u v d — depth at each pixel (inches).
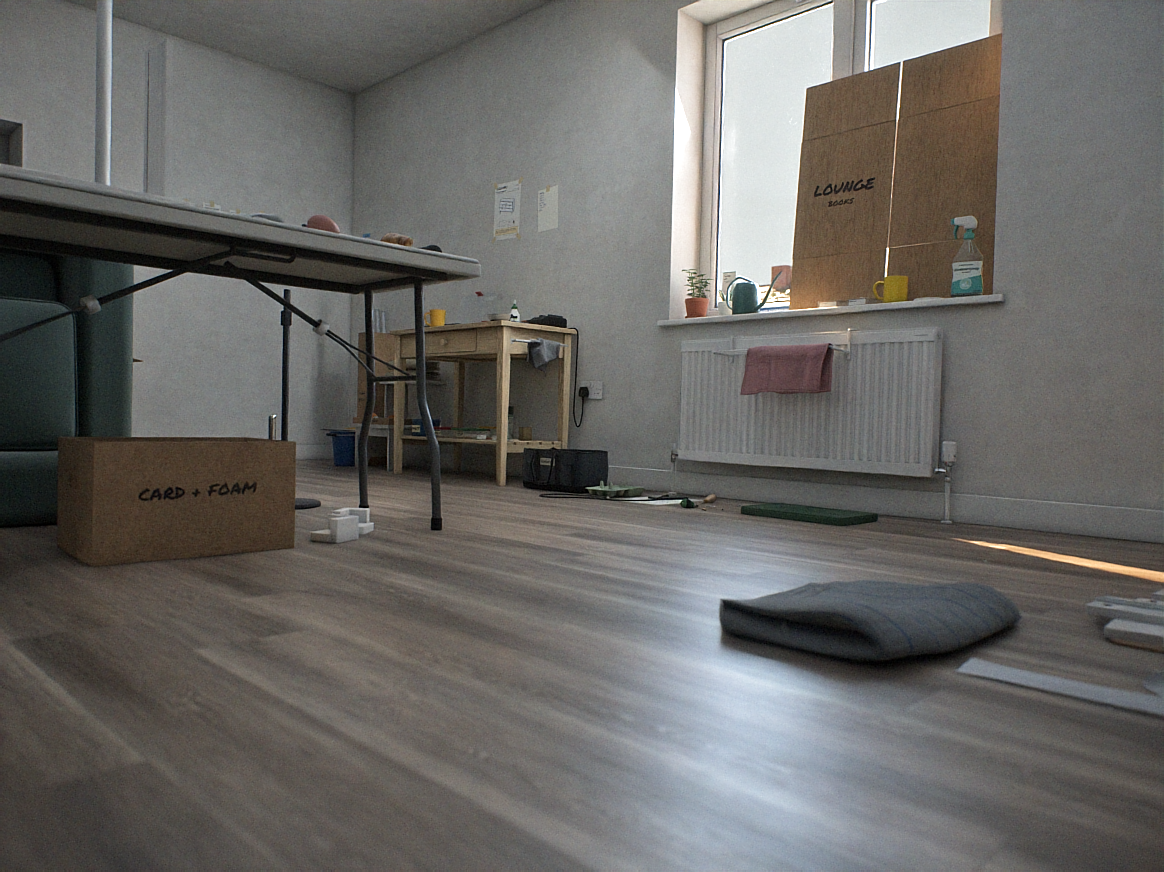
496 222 179.22
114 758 30.80
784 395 126.28
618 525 100.23
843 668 44.36
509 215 176.26
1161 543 95.88
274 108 204.58
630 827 26.60
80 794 27.90
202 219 69.69
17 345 90.38
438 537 87.01
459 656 44.77
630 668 43.41
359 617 52.64
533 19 171.15
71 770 29.70
